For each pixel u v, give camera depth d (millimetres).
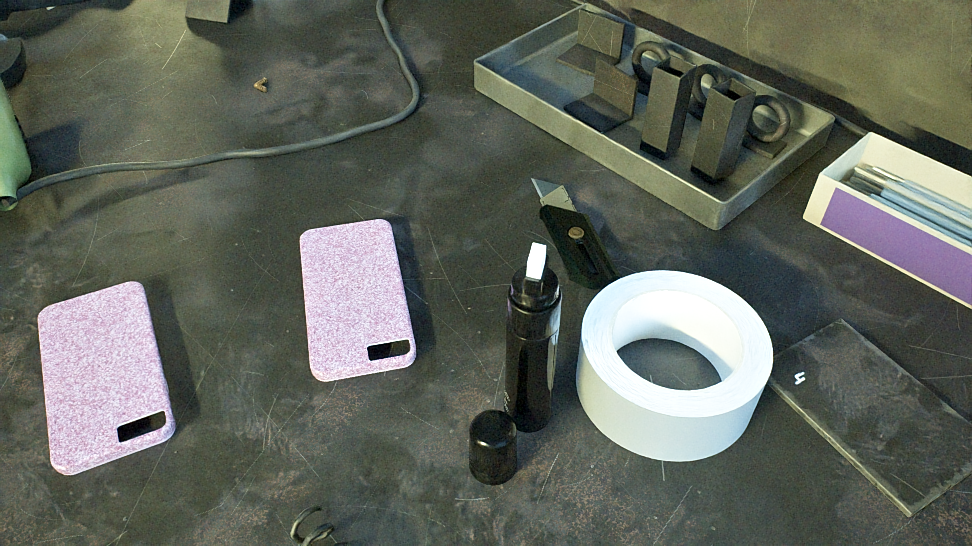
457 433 485
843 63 720
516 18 837
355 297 551
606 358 464
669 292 501
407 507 452
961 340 531
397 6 858
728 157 626
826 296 559
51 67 780
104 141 696
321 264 573
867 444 471
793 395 496
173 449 480
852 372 507
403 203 634
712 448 465
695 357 523
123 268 588
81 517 451
